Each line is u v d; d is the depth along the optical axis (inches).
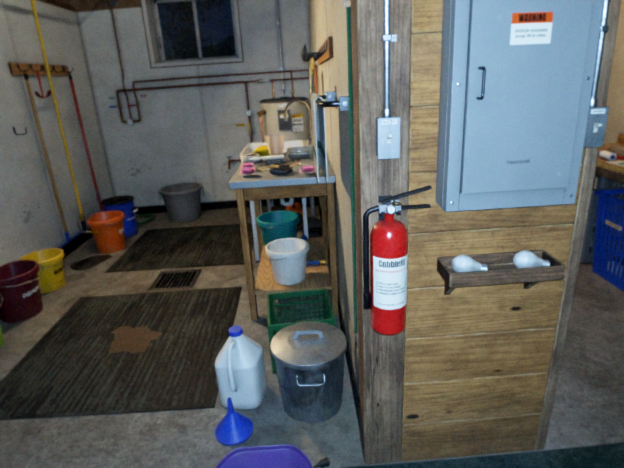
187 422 73.06
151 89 179.95
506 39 39.35
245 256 97.85
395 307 48.69
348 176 65.97
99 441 69.81
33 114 137.58
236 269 132.85
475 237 50.87
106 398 79.33
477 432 61.46
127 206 164.02
